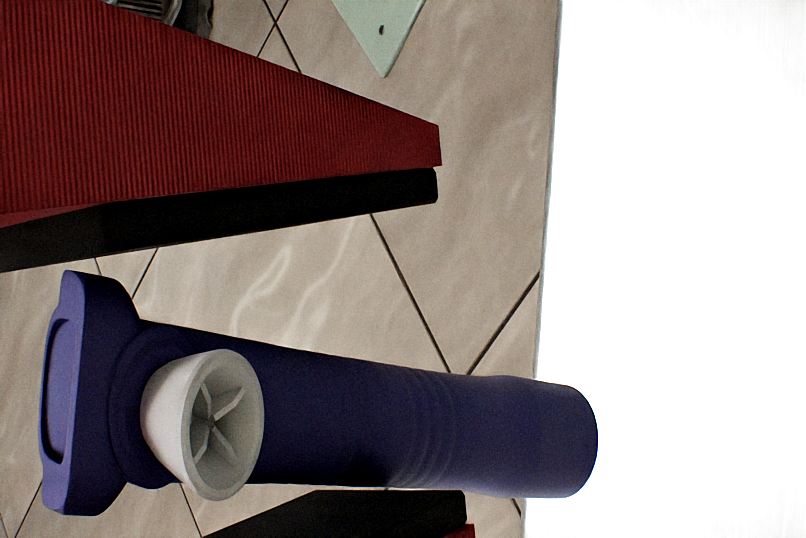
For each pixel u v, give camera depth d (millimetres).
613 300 226
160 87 65
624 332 224
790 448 201
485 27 1176
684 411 215
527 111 1142
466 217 1190
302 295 1341
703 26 213
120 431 69
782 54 203
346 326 1296
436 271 1215
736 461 208
